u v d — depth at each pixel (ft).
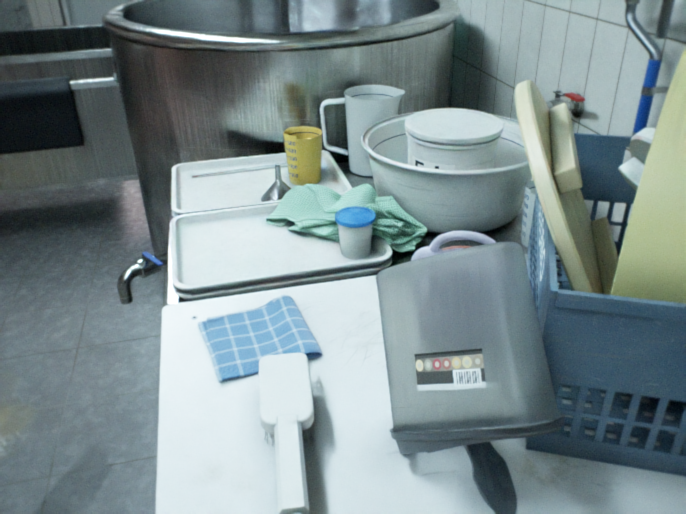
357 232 3.724
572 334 2.070
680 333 1.971
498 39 6.333
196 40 4.970
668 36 4.064
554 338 2.095
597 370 2.115
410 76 5.560
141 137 5.989
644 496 2.171
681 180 1.959
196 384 2.716
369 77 5.293
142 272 6.309
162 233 6.447
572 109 5.122
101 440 6.082
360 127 4.947
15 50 9.811
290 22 8.043
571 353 2.107
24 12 14.546
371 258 3.847
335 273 3.669
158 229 6.503
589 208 5.177
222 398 2.636
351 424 2.494
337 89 5.222
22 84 8.116
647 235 2.013
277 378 2.485
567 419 2.477
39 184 8.875
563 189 2.311
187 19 7.436
